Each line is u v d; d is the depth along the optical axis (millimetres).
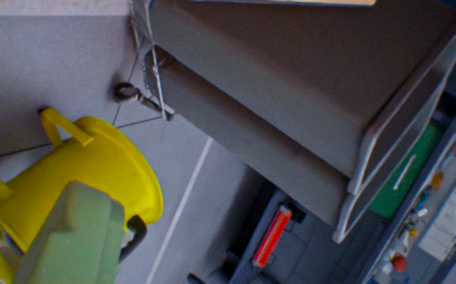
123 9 1827
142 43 2005
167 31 1602
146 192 1711
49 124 1775
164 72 1799
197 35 1520
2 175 1781
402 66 1390
